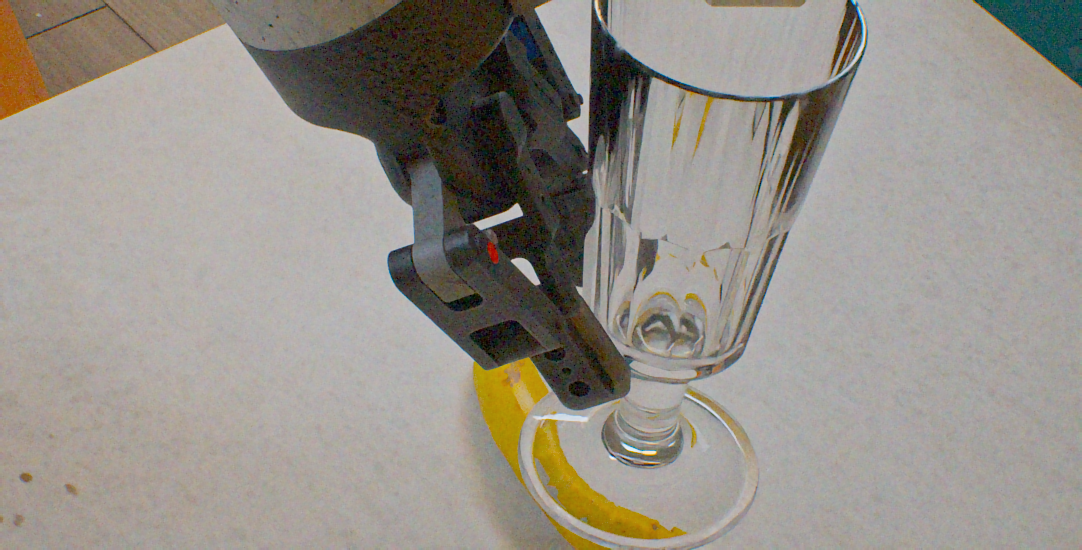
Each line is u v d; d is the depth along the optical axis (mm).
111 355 1051
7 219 1085
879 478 1125
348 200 1150
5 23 1761
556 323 722
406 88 685
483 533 1042
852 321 1189
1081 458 1170
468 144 707
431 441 1068
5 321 1047
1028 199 1285
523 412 1056
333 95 688
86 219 1098
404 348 1099
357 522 1028
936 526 1116
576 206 790
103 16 2294
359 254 1129
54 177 1109
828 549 1089
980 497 1135
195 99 1166
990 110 1326
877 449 1137
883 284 1212
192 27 2317
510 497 1059
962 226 1257
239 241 1114
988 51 1360
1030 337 1216
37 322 1052
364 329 1100
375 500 1038
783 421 1133
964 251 1245
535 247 729
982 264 1242
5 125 1122
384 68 680
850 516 1105
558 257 741
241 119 1166
